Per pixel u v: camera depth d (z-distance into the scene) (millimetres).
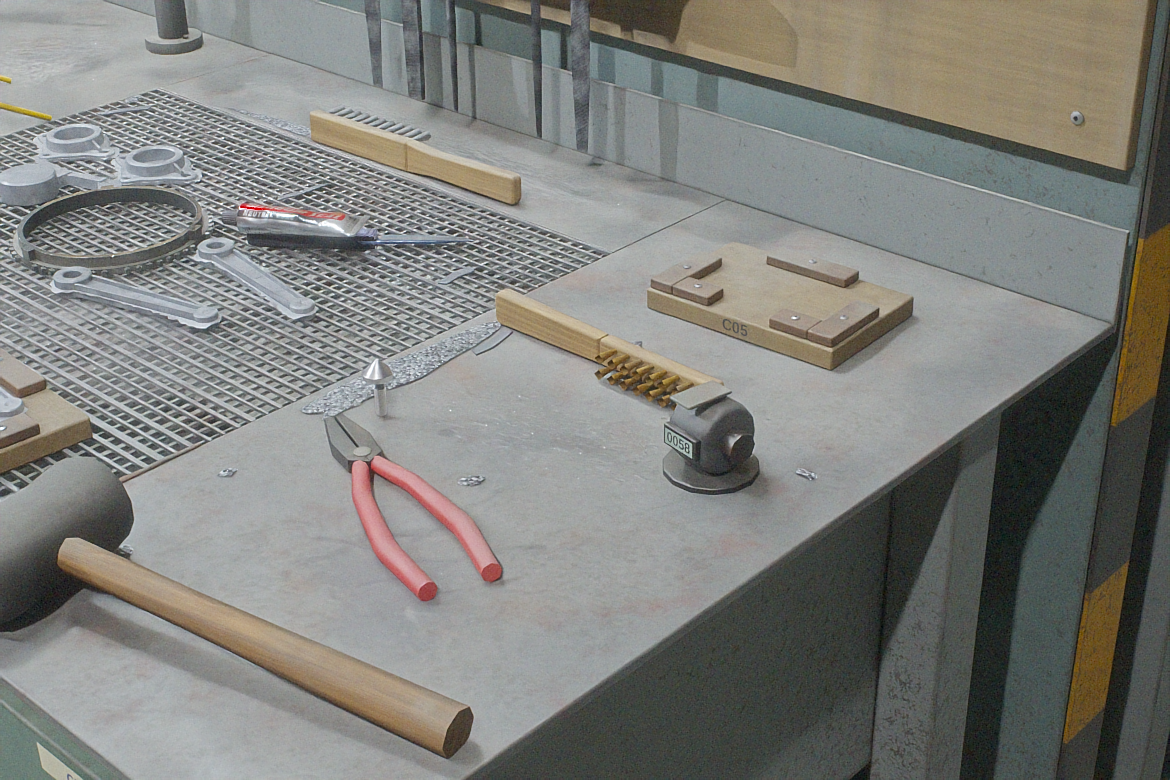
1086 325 1222
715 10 1373
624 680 1009
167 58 1788
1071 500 1330
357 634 919
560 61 1537
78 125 1571
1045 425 1321
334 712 864
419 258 1341
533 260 1338
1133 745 1645
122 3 1956
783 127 1390
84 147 1539
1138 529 1552
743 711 1128
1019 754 1464
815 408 1124
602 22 1462
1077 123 1188
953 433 1093
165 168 1486
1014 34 1198
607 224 1391
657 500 1031
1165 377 1476
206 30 1861
